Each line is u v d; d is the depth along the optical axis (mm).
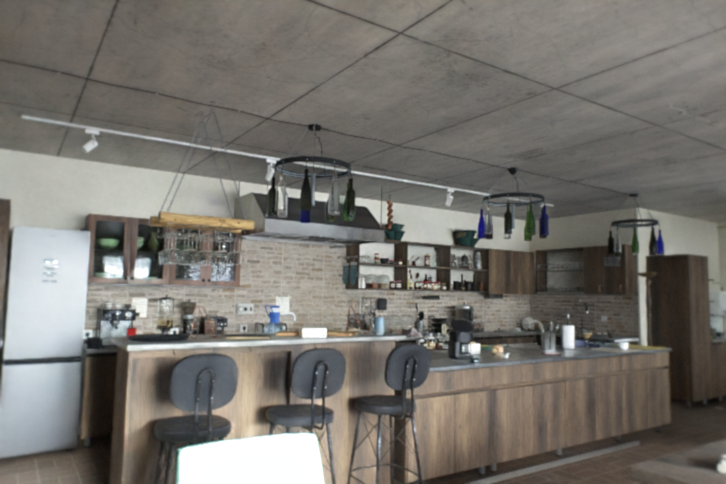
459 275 8382
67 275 4806
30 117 4156
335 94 3572
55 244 4769
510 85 3362
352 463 3601
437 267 7730
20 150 5199
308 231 5891
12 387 4527
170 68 3202
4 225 4450
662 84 3301
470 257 8284
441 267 7773
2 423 4473
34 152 5266
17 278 4595
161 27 2703
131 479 2978
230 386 2736
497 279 8379
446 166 5519
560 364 4905
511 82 3315
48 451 4648
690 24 2574
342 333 3702
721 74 3138
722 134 4276
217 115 4047
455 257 8359
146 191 5877
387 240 7259
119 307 5284
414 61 3042
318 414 3129
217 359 2683
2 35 2822
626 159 5103
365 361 3830
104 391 4986
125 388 2989
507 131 4304
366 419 3804
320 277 7010
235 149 5011
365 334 3932
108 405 4997
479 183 6326
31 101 3818
